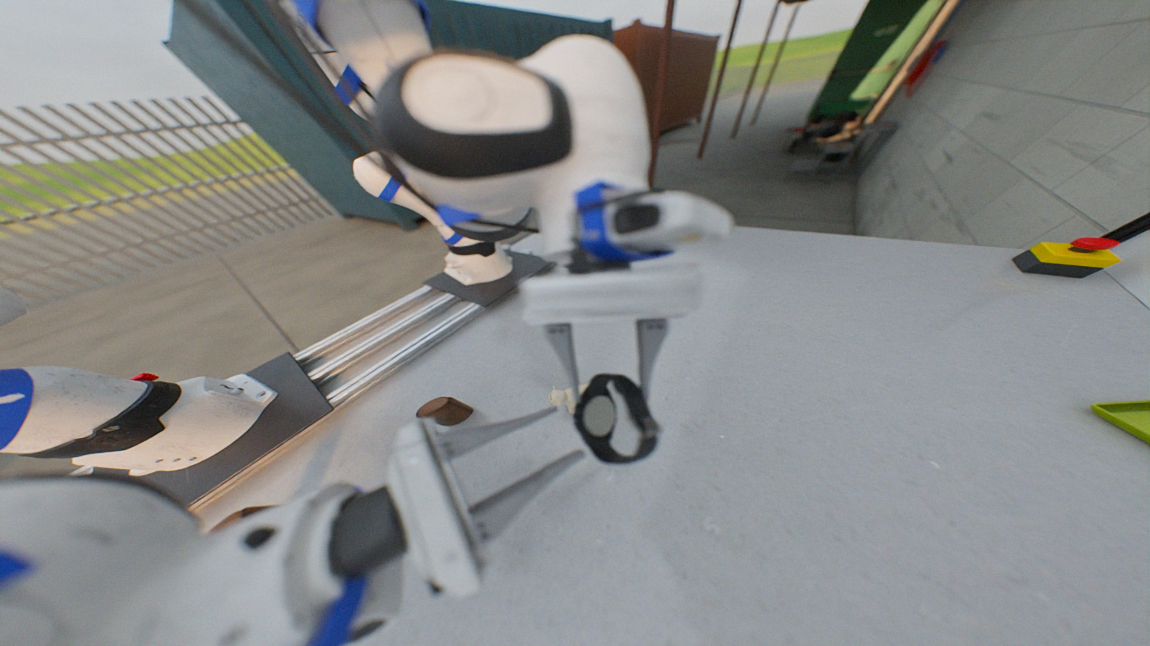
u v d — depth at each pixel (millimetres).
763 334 466
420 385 480
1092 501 251
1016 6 1456
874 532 254
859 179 2648
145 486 130
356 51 195
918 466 289
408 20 192
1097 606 206
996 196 864
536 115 132
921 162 1526
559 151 144
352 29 184
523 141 133
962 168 1122
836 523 262
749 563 249
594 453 196
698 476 310
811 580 235
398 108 123
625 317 199
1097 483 260
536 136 133
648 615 232
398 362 511
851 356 408
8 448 271
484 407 425
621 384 194
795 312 498
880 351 408
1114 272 462
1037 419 309
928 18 3609
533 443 368
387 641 241
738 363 426
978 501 261
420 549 146
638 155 166
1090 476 265
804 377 391
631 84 159
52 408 279
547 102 134
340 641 122
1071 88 815
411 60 119
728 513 280
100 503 113
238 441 401
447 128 125
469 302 683
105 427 307
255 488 370
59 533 101
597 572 258
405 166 144
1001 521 248
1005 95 1113
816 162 2927
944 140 1407
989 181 931
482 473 345
